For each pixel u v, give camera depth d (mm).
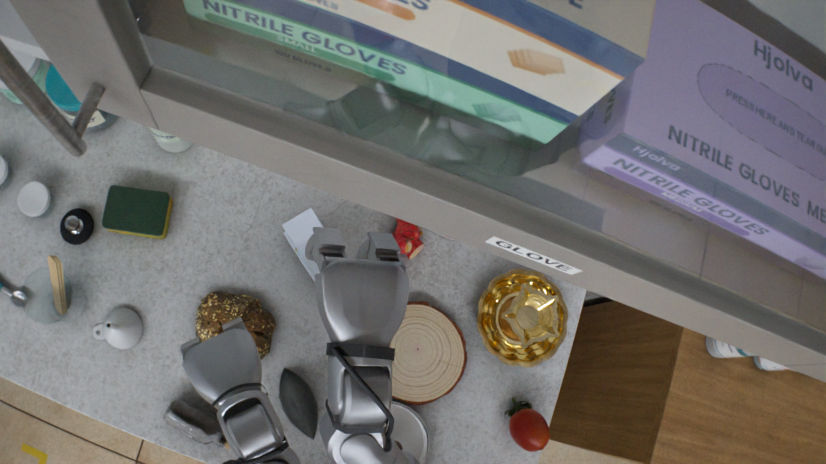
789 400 1026
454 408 889
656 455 947
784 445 1007
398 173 313
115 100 318
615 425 1112
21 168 816
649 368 1074
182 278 843
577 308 959
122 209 811
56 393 772
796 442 1014
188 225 858
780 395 1023
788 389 1030
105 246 826
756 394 1011
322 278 541
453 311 916
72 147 291
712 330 382
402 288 566
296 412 763
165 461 1591
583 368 1338
